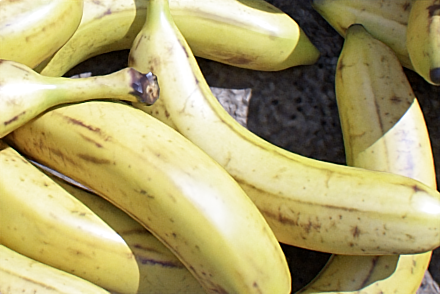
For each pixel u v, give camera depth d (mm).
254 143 390
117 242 348
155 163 334
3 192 353
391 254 361
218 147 391
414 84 449
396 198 355
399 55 429
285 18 429
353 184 364
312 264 415
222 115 400
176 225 331
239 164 385
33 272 335
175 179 331
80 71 446
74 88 355
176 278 356
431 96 447
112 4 421
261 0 432
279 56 427
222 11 422
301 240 373
